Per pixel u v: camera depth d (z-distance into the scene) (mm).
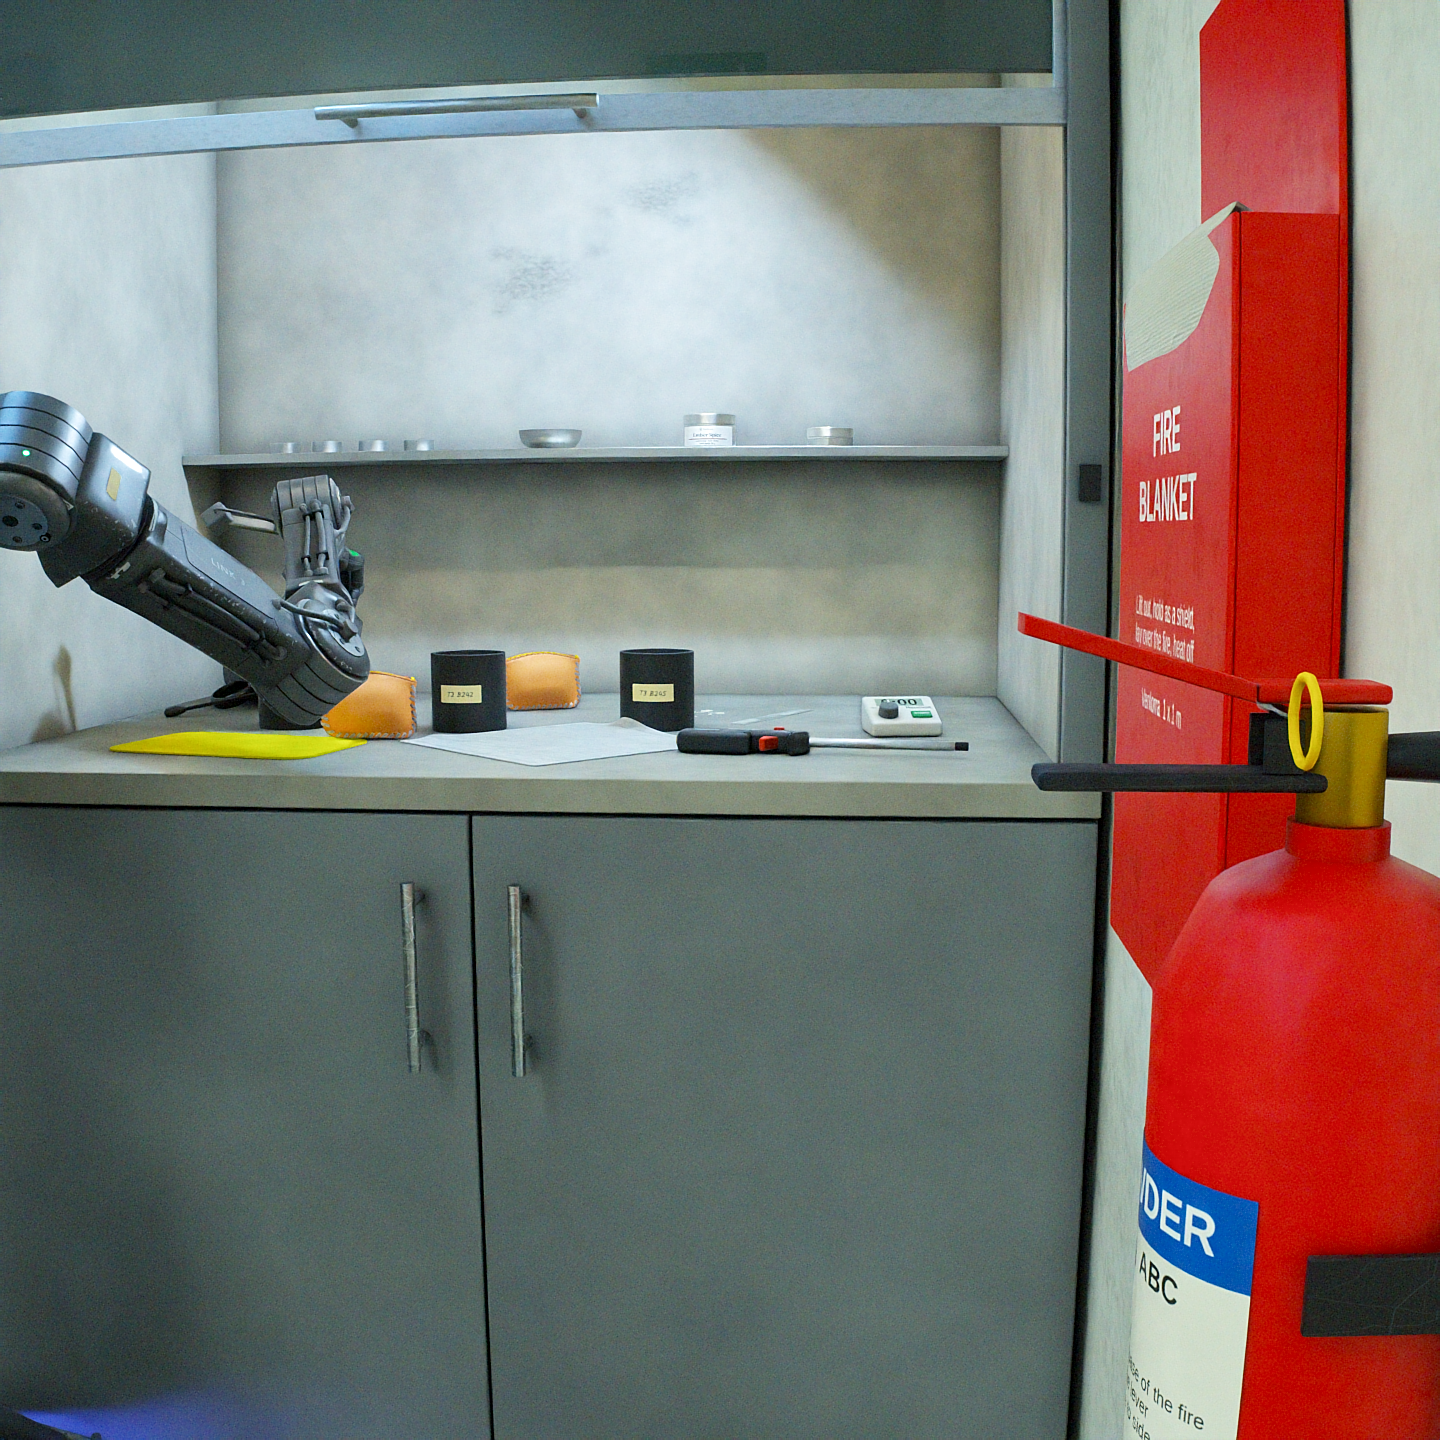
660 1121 1395
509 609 2081
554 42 1319
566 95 1268
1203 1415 464
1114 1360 1240
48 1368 1485
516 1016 1348
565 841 1370
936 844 1342
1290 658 691
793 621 2051
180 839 1401
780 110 1296
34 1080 1445
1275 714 472
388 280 2040
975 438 2002
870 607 2040
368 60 1334
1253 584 688
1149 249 1152
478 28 1323
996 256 1970
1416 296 591
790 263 1994
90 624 1729
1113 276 1319
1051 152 1440
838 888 1354
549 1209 1415
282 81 1342
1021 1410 1401
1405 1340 442
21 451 1121
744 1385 1421
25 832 1414
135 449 1833
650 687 1669
